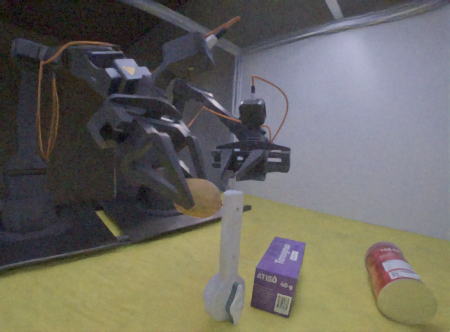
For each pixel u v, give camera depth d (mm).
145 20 2119
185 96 646
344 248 510
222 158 331
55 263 346
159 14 763
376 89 679
